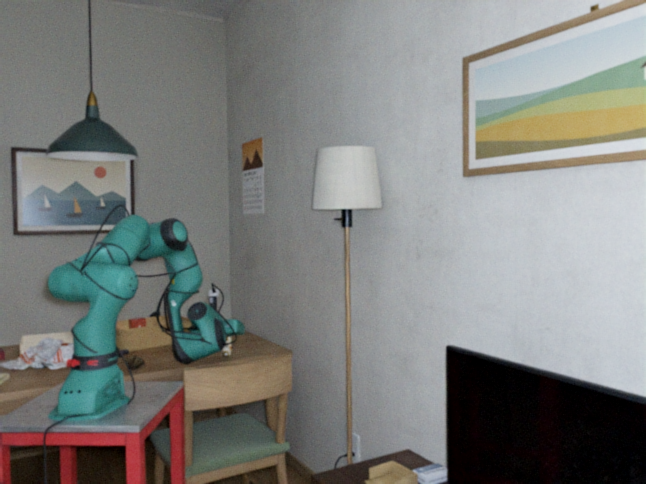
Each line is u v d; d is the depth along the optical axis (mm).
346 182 1922
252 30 3138
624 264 1297
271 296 3016
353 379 2325
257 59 3089
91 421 1414
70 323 3106
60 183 3049
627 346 1296
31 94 2988
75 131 2161
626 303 1295
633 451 1061
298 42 2664
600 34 1313
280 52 2836
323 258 2515
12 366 2073
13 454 2978
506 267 1601
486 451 1387
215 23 3475
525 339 1550
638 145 1243
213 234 3498
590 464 1140
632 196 1276
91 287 1505
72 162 3076
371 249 2185
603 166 1335
